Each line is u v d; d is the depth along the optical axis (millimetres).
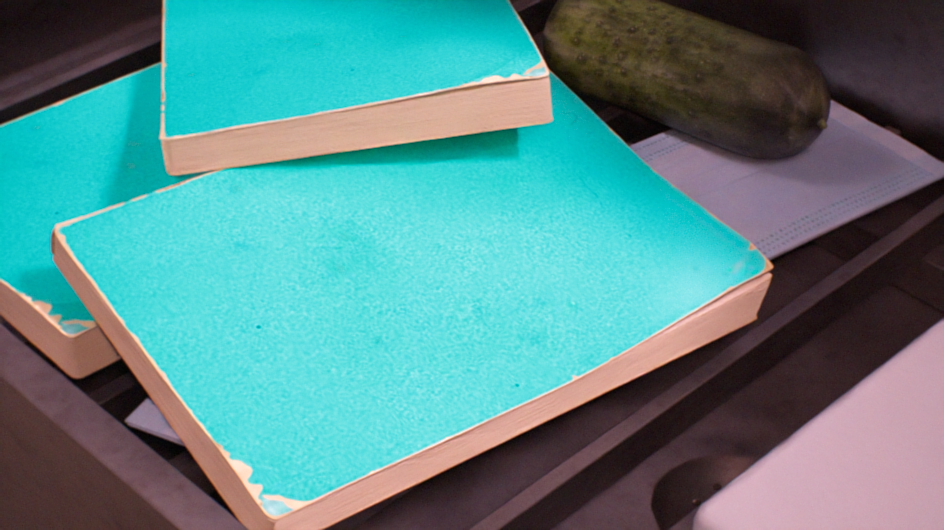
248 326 636
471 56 719
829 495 387
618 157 735
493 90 695
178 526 432
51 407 463
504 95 697
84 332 657
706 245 699
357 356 636
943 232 799
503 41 732
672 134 817
